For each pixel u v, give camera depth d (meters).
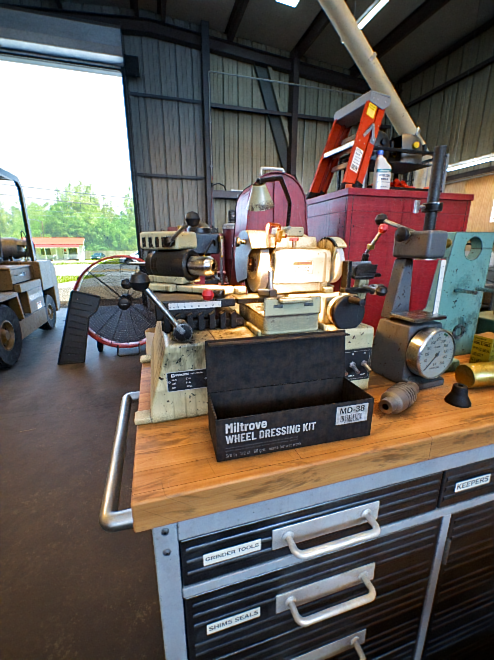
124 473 1.738
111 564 1.242
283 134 6.709
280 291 0.711
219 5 5.296
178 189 6.396
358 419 0.481
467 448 0.523
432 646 0.684
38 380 2.945
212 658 0.489
